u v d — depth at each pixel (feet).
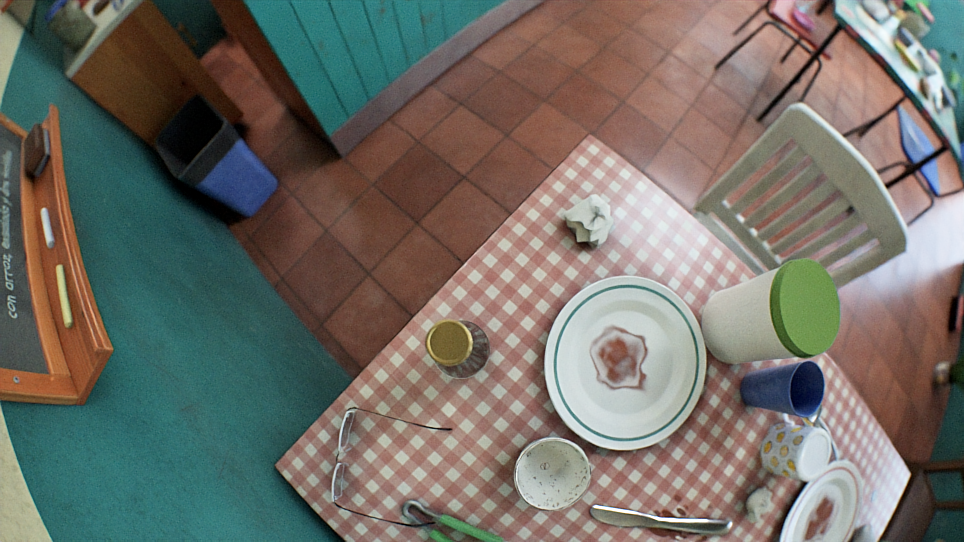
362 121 4.444
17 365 0.540
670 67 5.024
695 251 1.657
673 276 1.628
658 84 4.917
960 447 2.179
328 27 3.040
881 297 3.846
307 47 3.027
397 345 1.585
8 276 0.657
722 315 1.393
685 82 4.936
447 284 1.654
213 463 1.199
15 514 0.257
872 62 5.442
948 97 1.927
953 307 3.510
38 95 1.394
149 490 0.791
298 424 2.128
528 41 5.187
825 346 0.966
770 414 1.412
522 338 1.578
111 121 2.791
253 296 3.374
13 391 0.464
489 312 1.613
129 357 1.196
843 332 3.763
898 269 3.947
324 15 2.896
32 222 0.909
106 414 0.853
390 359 1.569
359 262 4.279
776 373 1.219
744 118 4.748
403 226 4.384
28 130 1.151
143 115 3.294
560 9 5.419
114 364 1.071
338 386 3.348
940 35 3.382
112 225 1.752
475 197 4.457
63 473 0.511
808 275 1.042
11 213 0.788
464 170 4.564
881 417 3.314
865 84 5.156
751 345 1.214
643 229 1.696
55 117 1.154
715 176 4.466
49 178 1.011
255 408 1.859
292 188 4.597
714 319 1.453
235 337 2.359
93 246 1.416
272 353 2.709
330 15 2.948
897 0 2.189
